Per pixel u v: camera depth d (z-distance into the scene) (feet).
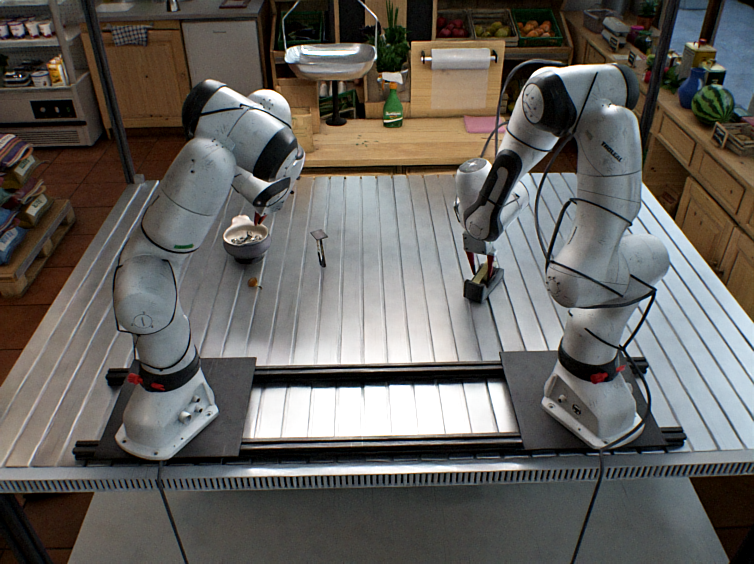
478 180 4.927
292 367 4.859
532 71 16.932
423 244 6.450
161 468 4.032
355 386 4.828
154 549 5.911
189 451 4.183
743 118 9.677
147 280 3.604
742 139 9.002
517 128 4.236
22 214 11.166
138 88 14.953
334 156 7.954
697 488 7.300
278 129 3.644
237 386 4.670
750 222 8.313
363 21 11.122
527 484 6.475
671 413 4.621
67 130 14.990
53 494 7.307
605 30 13.659
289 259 6.248
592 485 6.453
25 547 4.853
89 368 5.006
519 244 6.435
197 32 14.365
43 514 7.088
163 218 3.531
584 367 4.170
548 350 4.960
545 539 5.966
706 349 5.174
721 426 4.461
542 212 6.962
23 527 4.856
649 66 11.554
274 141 3.586
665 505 6.244
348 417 4.575
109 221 6.889
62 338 5.305
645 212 6.949
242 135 3.566
